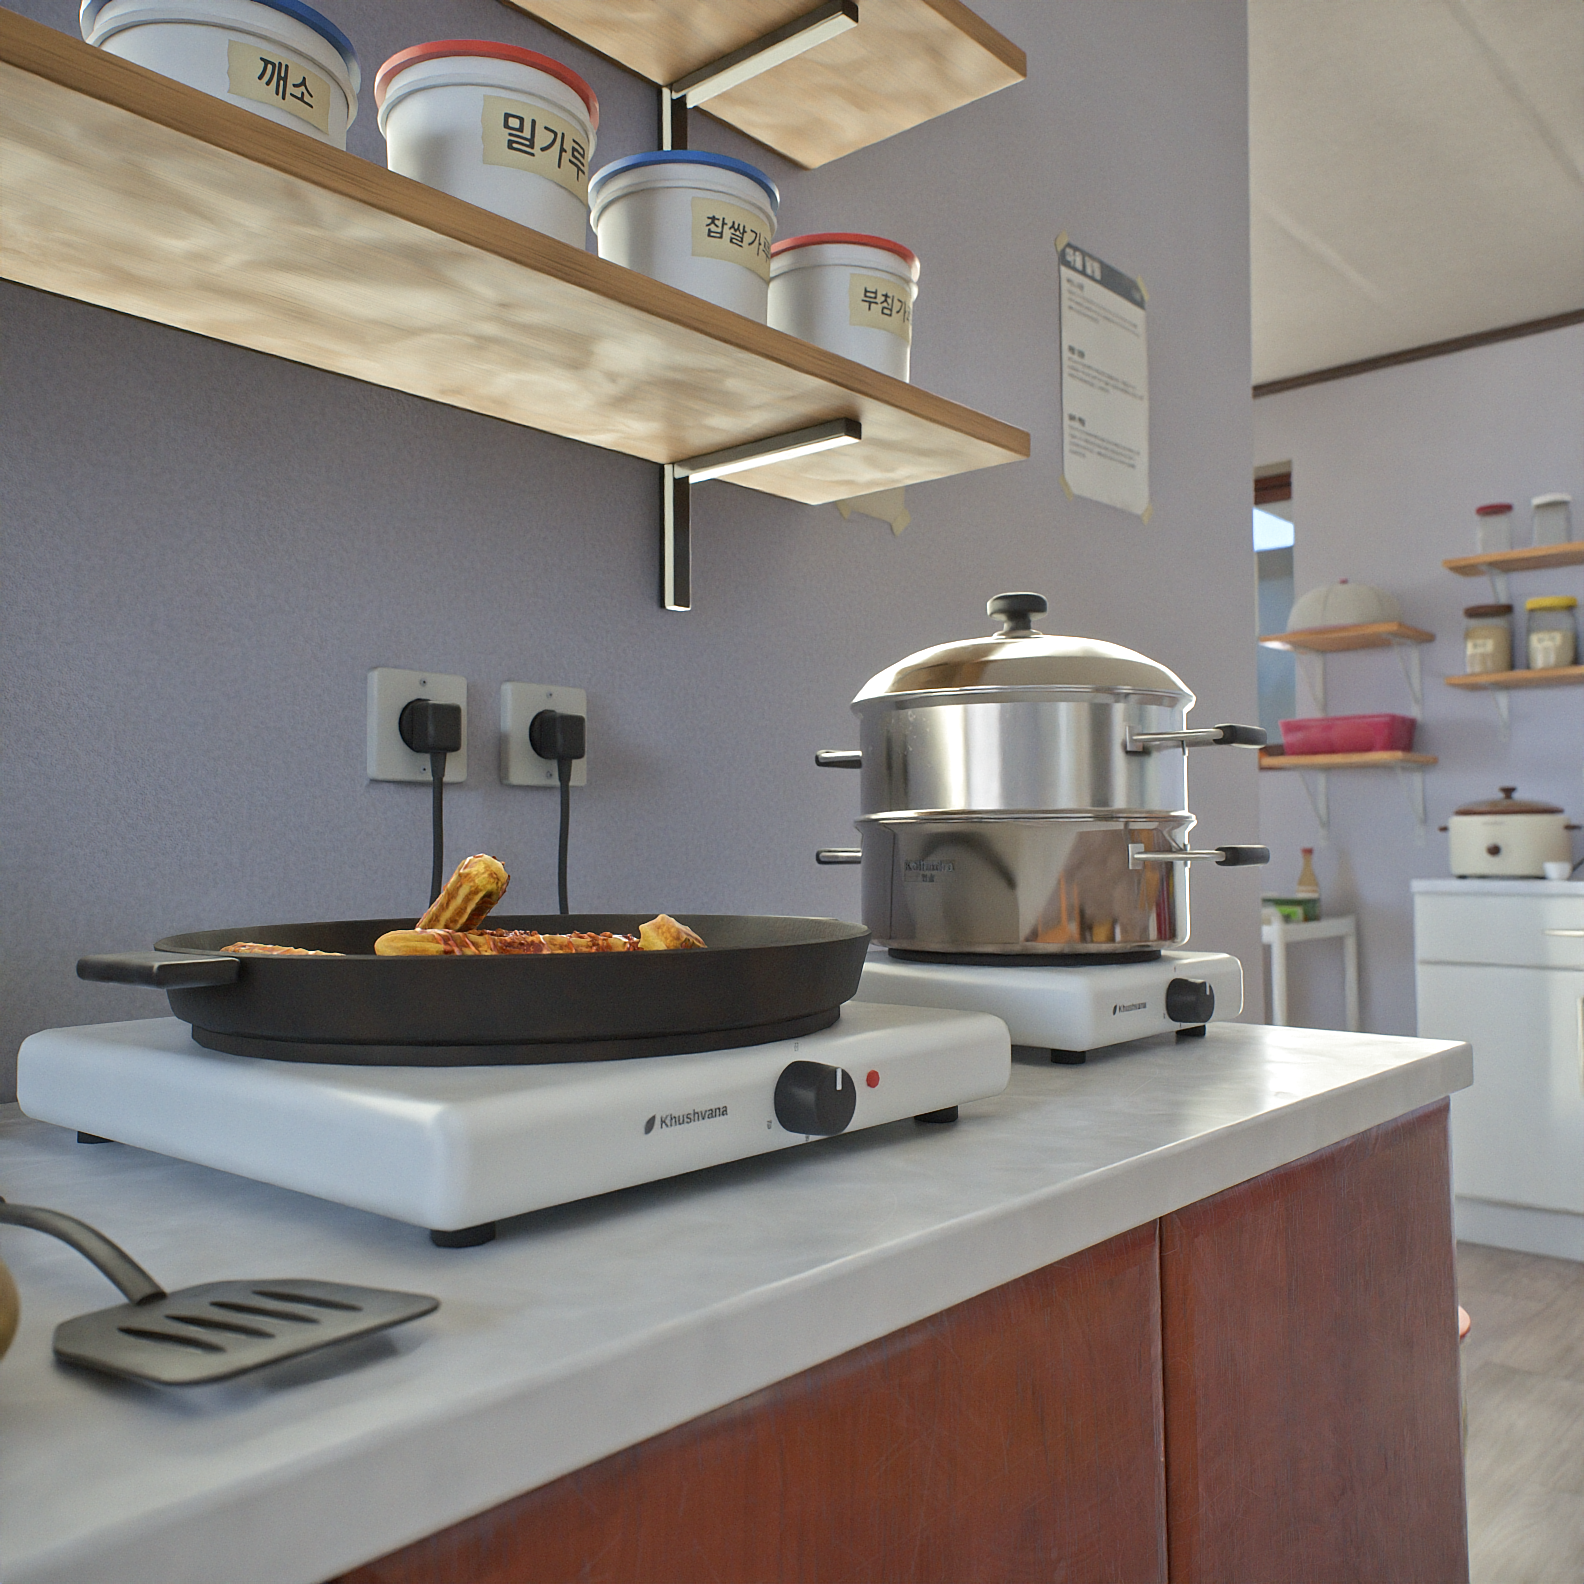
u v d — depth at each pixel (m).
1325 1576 0.777
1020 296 1.607
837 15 1.056
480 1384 0.360
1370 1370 0.839
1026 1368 0.563
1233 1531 0.696
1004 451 1.135
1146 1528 0.631
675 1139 0.528
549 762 1.062
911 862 0.936
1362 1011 3.960
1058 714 0.903
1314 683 4.070
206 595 0.878
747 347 0.901
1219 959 0.997
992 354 1.560
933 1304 0.498
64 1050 0.640
